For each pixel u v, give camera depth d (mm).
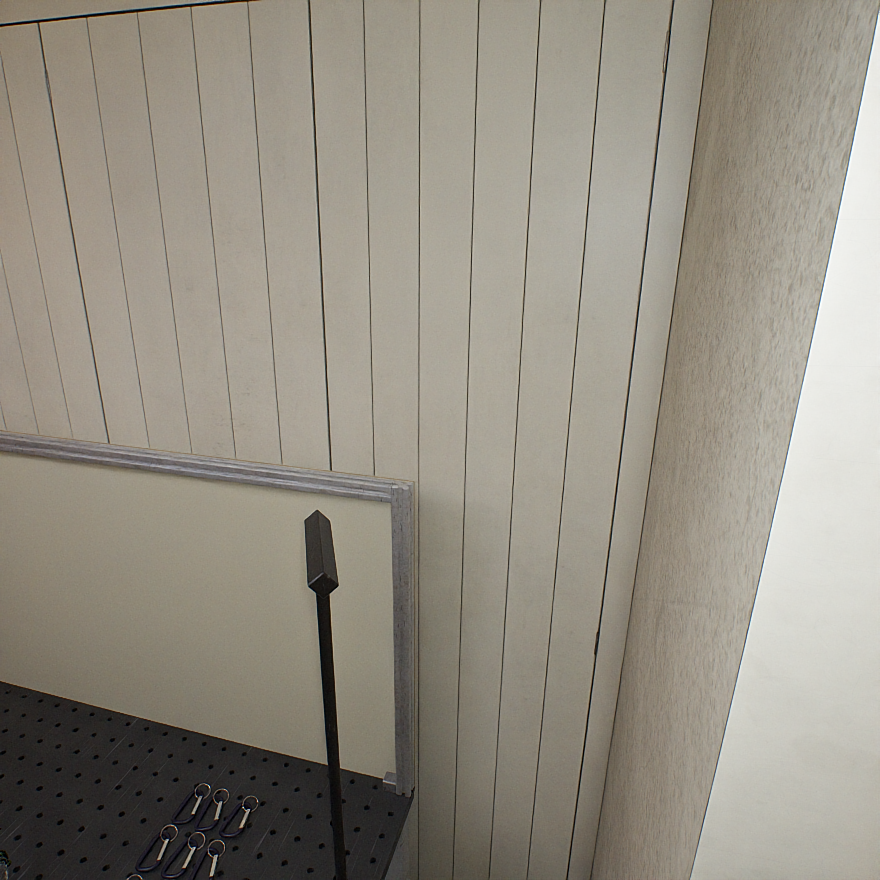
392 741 1258
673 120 856
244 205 1065
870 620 308
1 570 1404
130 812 1212
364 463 1169
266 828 1188
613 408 1009
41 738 1380
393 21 908
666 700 580
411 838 1477
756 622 324
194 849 1134
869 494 289
